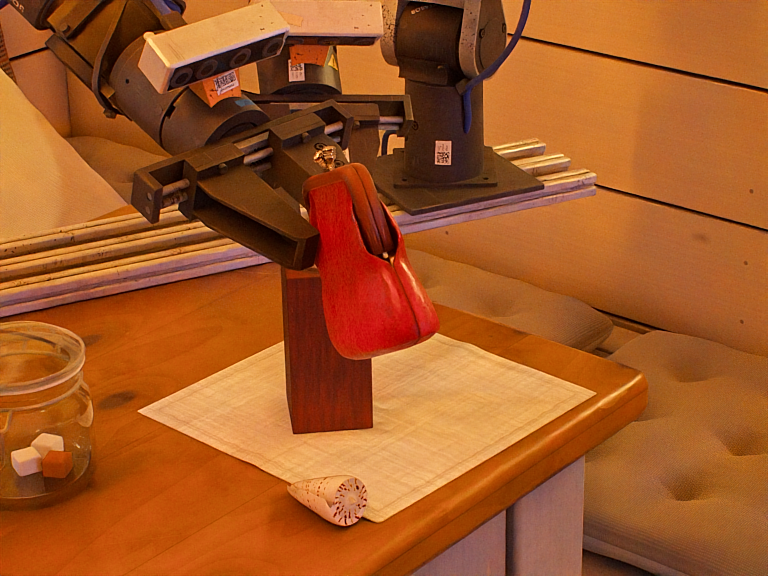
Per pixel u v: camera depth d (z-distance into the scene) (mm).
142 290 1505
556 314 2009
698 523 1622
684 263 2043
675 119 1987
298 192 1120
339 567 1136
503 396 1329
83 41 1163
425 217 1604
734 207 1976
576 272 2146
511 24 2086
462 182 1622
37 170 2100
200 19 2408
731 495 1663
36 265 1508
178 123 1119
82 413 1245
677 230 2034
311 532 1173
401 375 1358
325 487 1173
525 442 1271
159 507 1203
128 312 1469
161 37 1081
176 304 1480
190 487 1225
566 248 2143
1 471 1234
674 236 2040
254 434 1285
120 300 1489
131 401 1334
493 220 2201
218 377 1363
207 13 2396
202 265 1527
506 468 1245
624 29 1991
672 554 1612
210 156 1090
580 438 1303
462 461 1247
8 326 1218
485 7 1561
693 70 1952
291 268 1076
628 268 2095
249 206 1073
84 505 1207
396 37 1594
